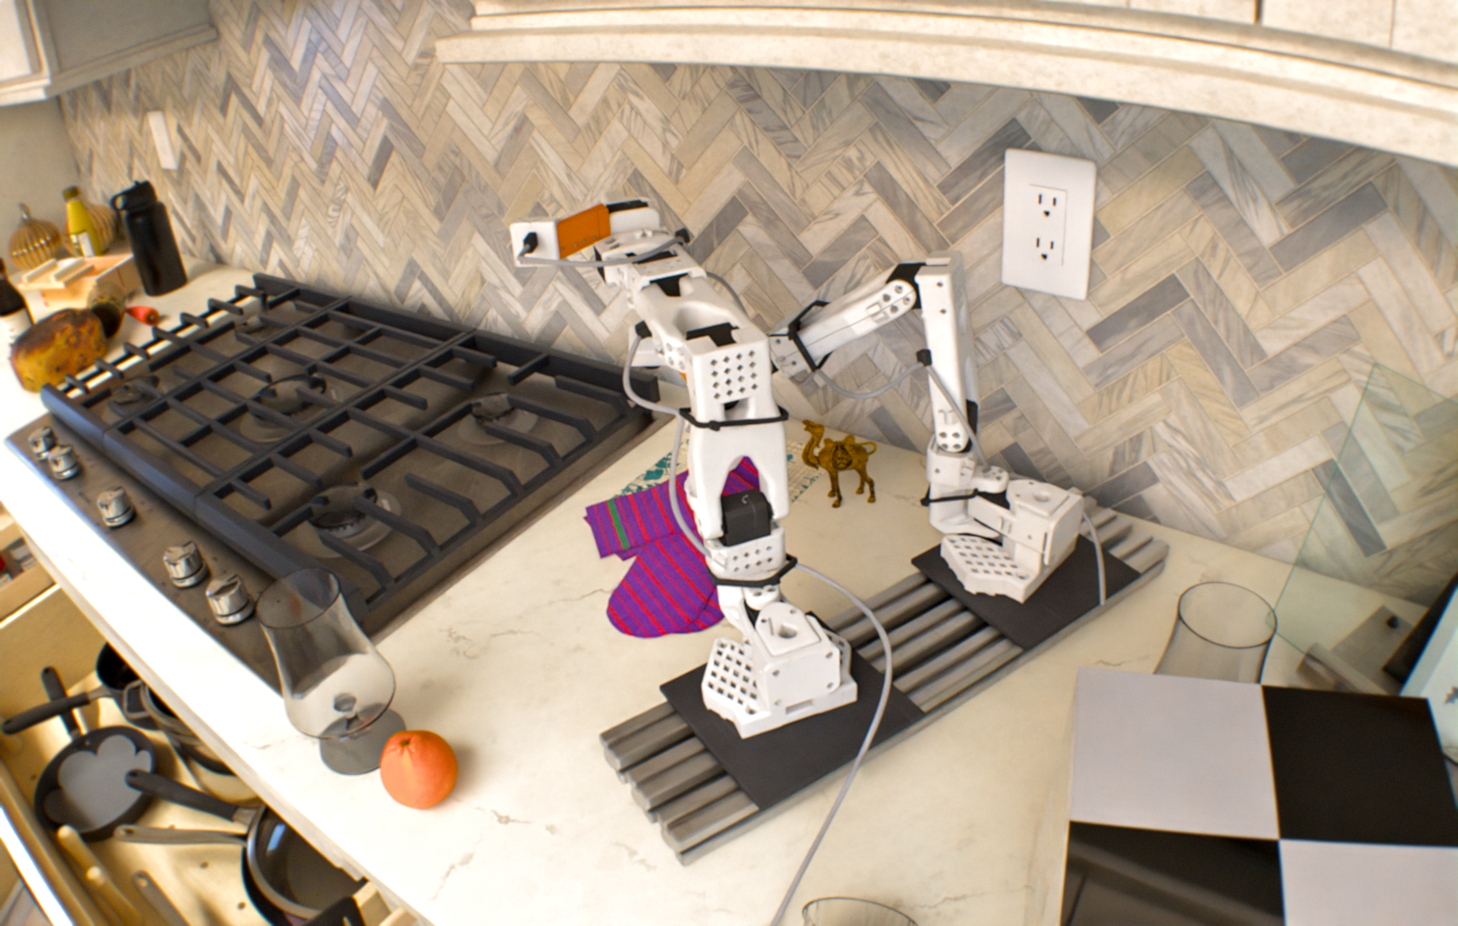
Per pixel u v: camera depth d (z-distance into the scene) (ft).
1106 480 2.865
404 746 2.124
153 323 5.009
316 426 3.430
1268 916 1.108
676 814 2.010
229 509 3.011
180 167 5.521
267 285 4.914
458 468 3.377
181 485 3.170
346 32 3.894
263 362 4.328
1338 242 2.093
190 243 5.944
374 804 2.189
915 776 2.157
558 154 3.533
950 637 2.408
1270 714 1.400
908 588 2.559
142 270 5.341
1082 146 2.392
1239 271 2.297
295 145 4.571
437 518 3.131
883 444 3.326
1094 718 1.450
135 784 3.592
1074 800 1.325
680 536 2.957
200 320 4.509
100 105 5.925
